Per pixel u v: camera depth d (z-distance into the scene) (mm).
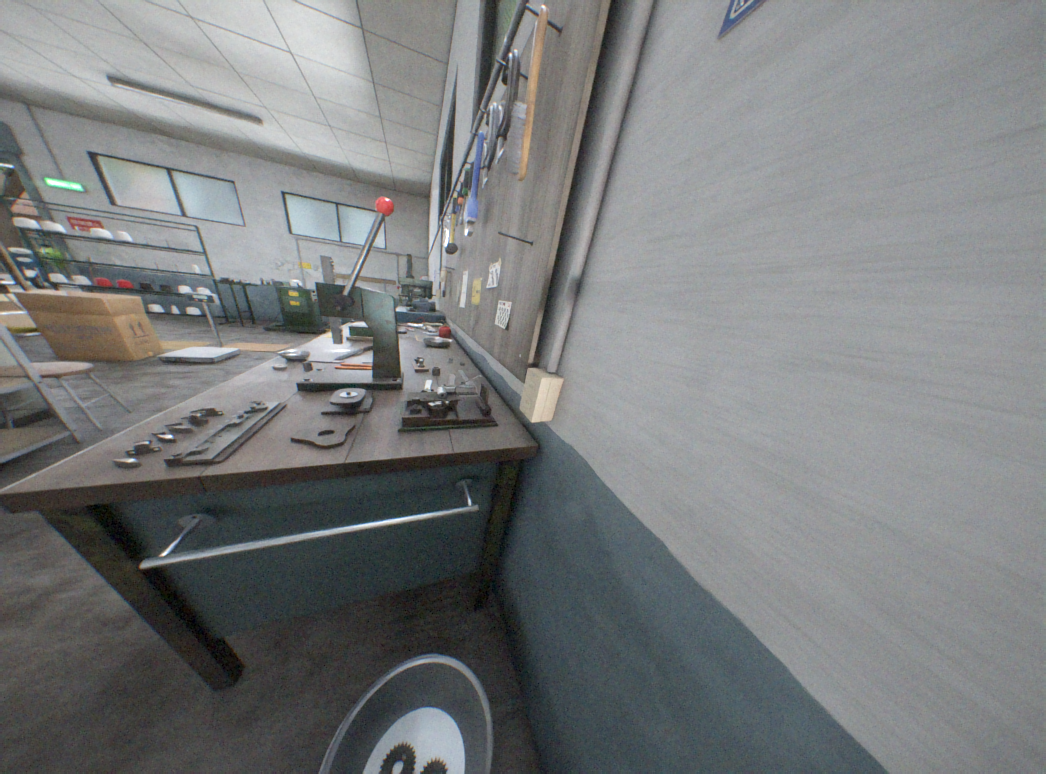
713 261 243
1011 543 122
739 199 224
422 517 461
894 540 151
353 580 626
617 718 361
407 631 790
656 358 301
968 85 131
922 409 143
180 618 499
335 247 5358
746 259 219
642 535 320
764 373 208
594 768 408
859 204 163
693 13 260
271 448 450
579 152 442
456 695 604
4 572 819
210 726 588
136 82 2908
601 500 391
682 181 271
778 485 200
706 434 249
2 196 3529
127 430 453
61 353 2412
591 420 413
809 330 184
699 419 256
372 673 697
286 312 4560
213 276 4540
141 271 4246
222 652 606
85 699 604
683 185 270
